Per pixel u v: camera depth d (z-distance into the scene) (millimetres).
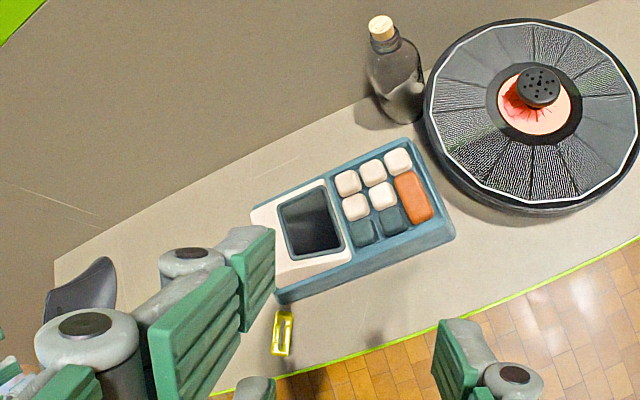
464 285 252
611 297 768
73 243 394
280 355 263
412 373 884
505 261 247
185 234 349
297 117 323
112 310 52
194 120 286
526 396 73
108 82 223
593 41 233
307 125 338
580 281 807
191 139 305
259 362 286
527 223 249
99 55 202
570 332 782
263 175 337
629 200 226
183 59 229
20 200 293
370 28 221
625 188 229
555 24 247
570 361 761
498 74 252
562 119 227
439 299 256
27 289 466
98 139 266
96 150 276
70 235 376
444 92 263
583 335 768
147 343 55
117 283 363
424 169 253
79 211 342
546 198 217
